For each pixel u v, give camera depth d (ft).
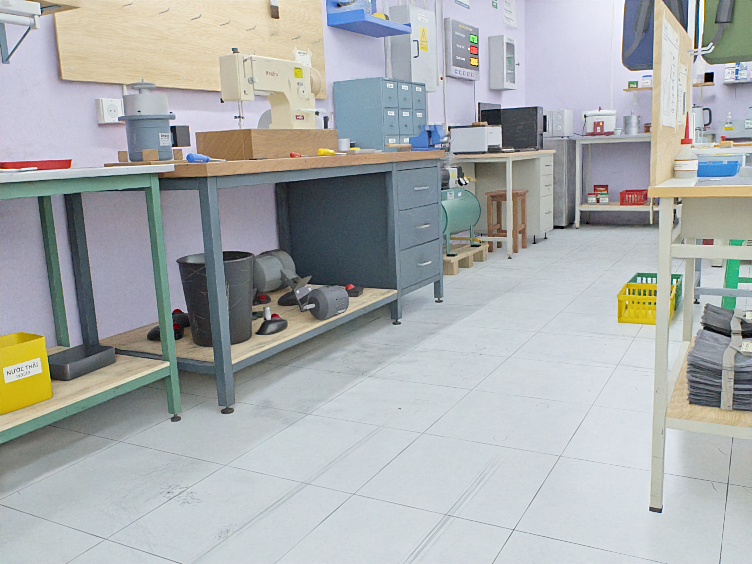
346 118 12.833
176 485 5.845
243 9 10.457
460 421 6.943
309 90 9.623
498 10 20.595
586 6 21.863
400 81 13.037
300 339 8.510
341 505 5.398
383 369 8.691
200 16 9.430
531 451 6.195
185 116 9.687
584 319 10.683
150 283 9.283
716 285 12.675
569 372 8.266
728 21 9.297
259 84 8.647
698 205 4.989
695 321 10.282
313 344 9.961
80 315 8.233
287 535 5.005
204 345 7.989
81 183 6.091
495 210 19.135
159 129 7.643
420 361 8.950
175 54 9.303
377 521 5.142
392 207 10.514
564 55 22.449
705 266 14.559
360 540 4.900
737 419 4.744
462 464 6.003
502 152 18.023
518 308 11.585
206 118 10.054
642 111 21.662
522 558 4.601
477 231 19.495
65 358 7.115
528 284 13.512
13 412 5.845
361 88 12.576
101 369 6.952
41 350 6.032
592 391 7.607
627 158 22.126
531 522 5.034
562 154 21.176
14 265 7.560
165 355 7.137
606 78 21.979
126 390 6.651
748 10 9.214
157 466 6.223
